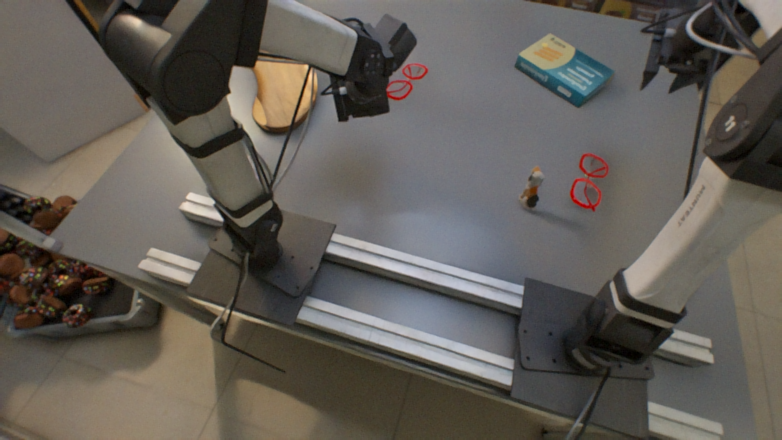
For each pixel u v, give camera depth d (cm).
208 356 128.4
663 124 86.9
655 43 59.2
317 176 77.8
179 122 32.6
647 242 71.2
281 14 35.4
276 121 84.2
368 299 64.6
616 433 55.1
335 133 83.9
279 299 59.7
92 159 170.6
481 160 80.6
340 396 122.7
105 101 169.1
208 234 70.5
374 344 58.2
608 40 102.8
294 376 125.6
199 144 36.5
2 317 117.1
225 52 30.8
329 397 122.5
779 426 120.4
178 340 130.9
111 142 175.9
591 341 49.5
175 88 29.3
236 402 121.4
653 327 44.1
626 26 106.2
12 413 118.8
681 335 58.4
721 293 66.2
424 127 85.3
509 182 77.8
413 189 76.5
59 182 163.9
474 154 81.5
